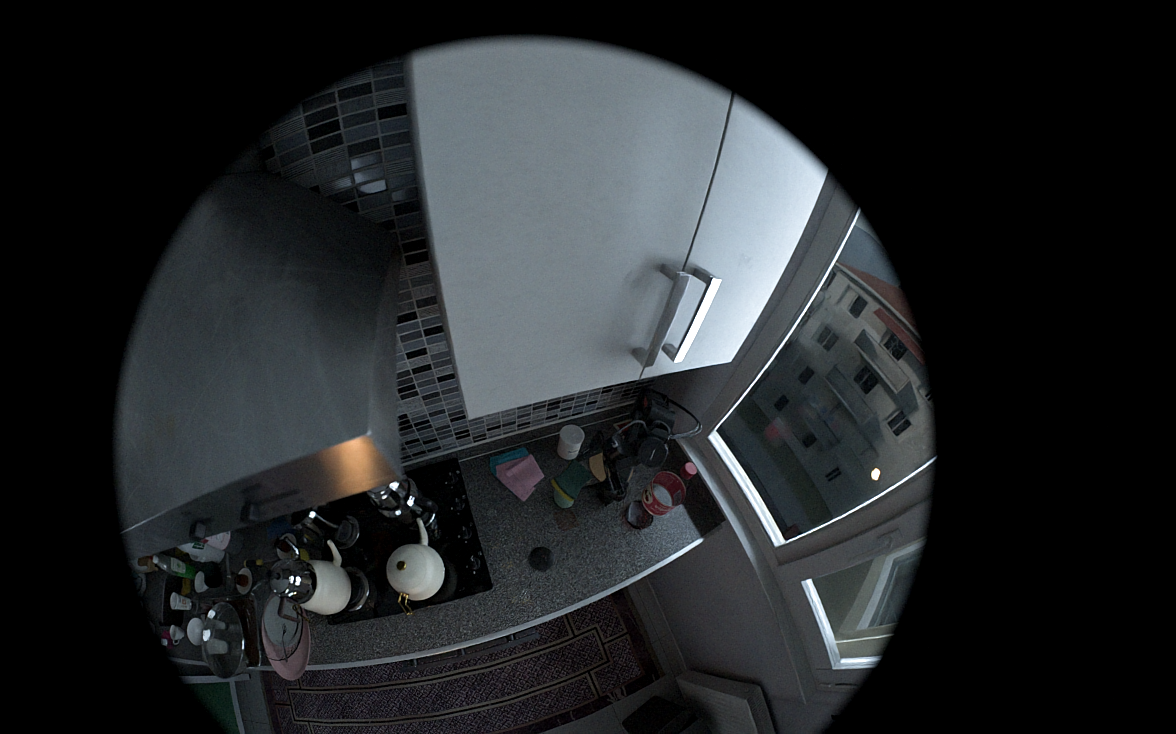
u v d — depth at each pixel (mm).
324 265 155
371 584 693
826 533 444
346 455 118
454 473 917
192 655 398
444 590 703
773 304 457
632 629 1369
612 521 870
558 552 813
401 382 636
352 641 617
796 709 401
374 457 127
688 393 882
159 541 89
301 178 200
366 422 115
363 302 169
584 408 1026
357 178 246
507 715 1088
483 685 1190
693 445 931
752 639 690
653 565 782
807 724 327
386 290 219
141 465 70
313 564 565
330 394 108
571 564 792
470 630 674
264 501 117
